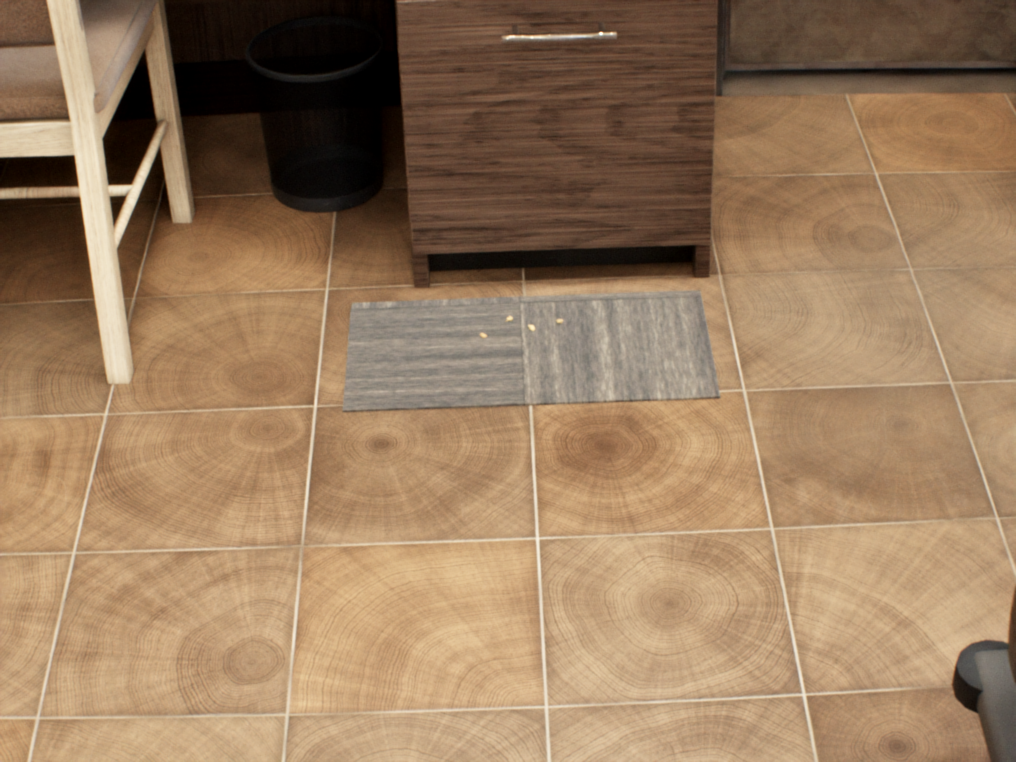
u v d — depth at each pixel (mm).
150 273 3161
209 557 2576
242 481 2707
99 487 2706
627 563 2540
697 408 2810
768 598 2474
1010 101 3570
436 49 2816
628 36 2808
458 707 2336
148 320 3047
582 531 2596
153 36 3063
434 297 3071
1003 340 2926
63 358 2970
